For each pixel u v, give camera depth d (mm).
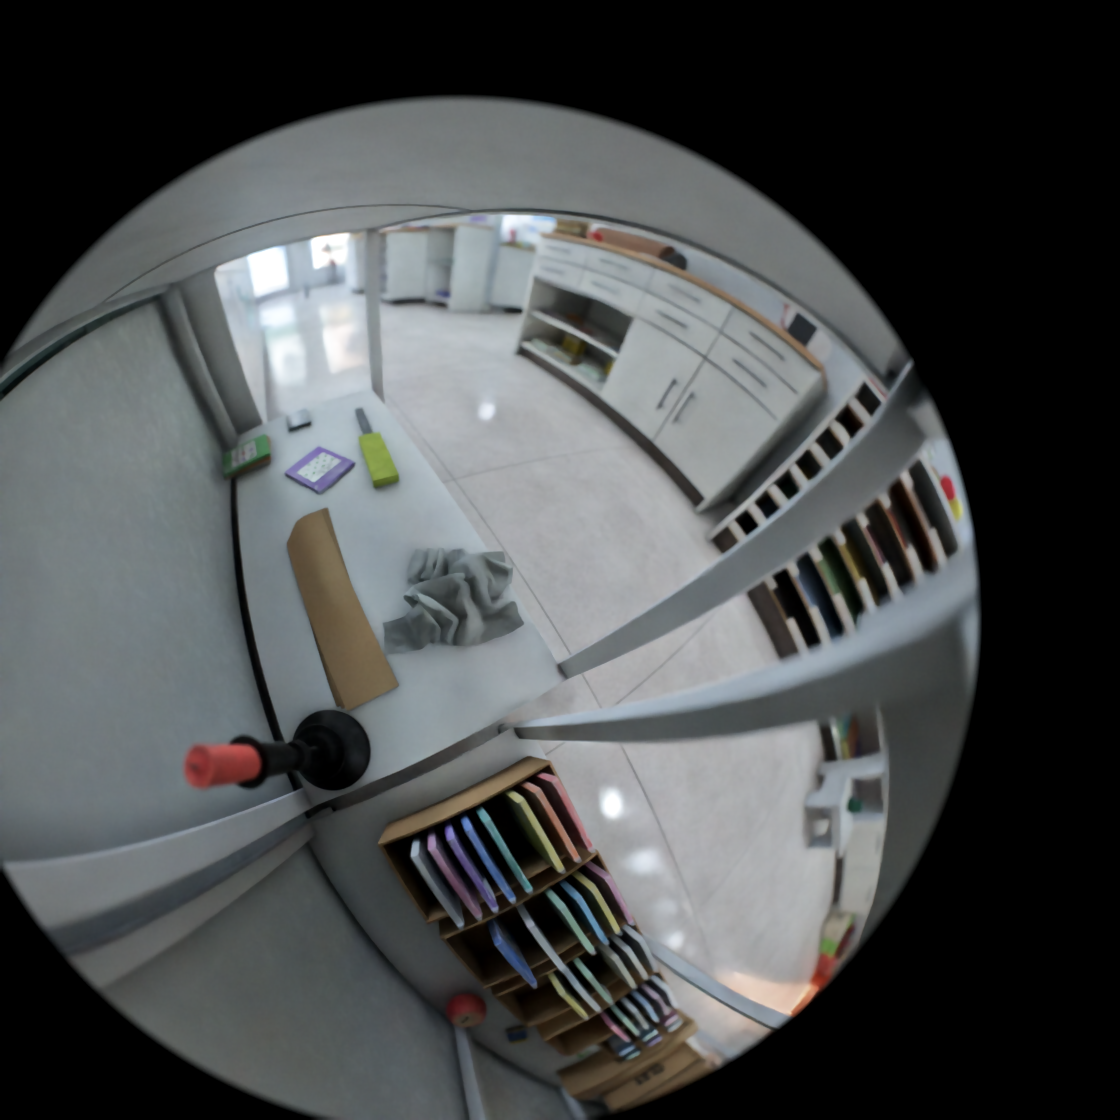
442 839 347
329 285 2922
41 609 81
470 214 152
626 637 326
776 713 78
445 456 910
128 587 220
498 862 383
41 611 81
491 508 835
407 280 1698
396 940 313
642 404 947
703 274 445
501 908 292
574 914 318
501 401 1108
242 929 138
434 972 285
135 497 248
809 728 656
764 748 620
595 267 626
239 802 283
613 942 252
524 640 518
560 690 651
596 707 642
